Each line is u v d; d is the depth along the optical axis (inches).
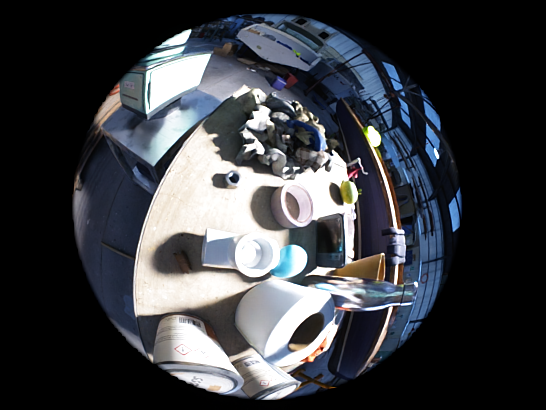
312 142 11.16
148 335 2.58
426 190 153.07
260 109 8.92
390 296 3.93
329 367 27.24
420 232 144.86
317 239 12.69
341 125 70.79
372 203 36.62
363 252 36.99
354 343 20.43
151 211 5.89
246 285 8.06
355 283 6.57
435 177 108.41
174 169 7.23
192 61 5.94
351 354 18.03
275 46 46.77
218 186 8.81
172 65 4.33
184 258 5.89
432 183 126.93
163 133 10.85
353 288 6.32
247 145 9.18
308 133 10.51
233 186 8.91
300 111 10.33
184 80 8.09
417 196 65.51
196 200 7.74
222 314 6.47
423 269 110.90
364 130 43.47
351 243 17.88
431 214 122.61
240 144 10.70
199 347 2.61
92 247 9.51
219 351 3.10
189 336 3.10
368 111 238.31
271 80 85.74
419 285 100.85
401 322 81.59
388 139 269.07
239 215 9.17
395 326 88.83
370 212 36.99
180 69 5.81
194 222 7.37
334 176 19.28
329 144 12.25
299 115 10.37
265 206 10.55
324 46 59.61
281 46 46.11
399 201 84.85
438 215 106.80
